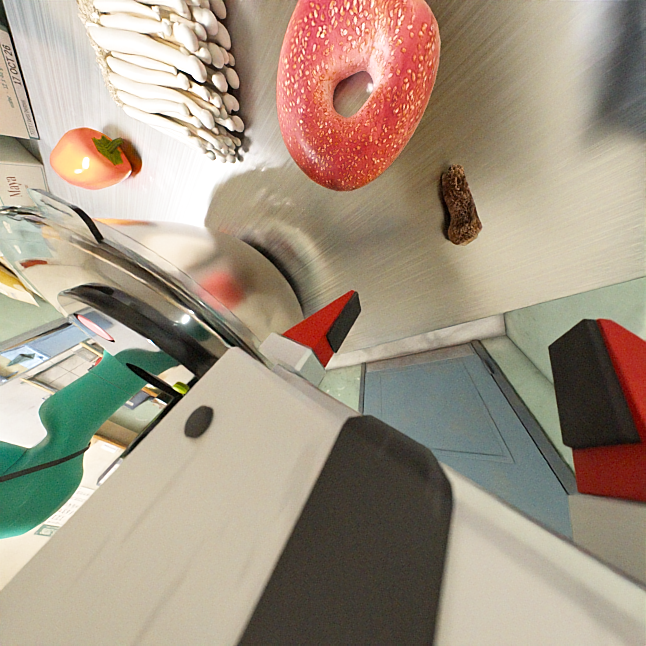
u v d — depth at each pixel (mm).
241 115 118
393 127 88
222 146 115
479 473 681
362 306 196
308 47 77
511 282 135
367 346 237
